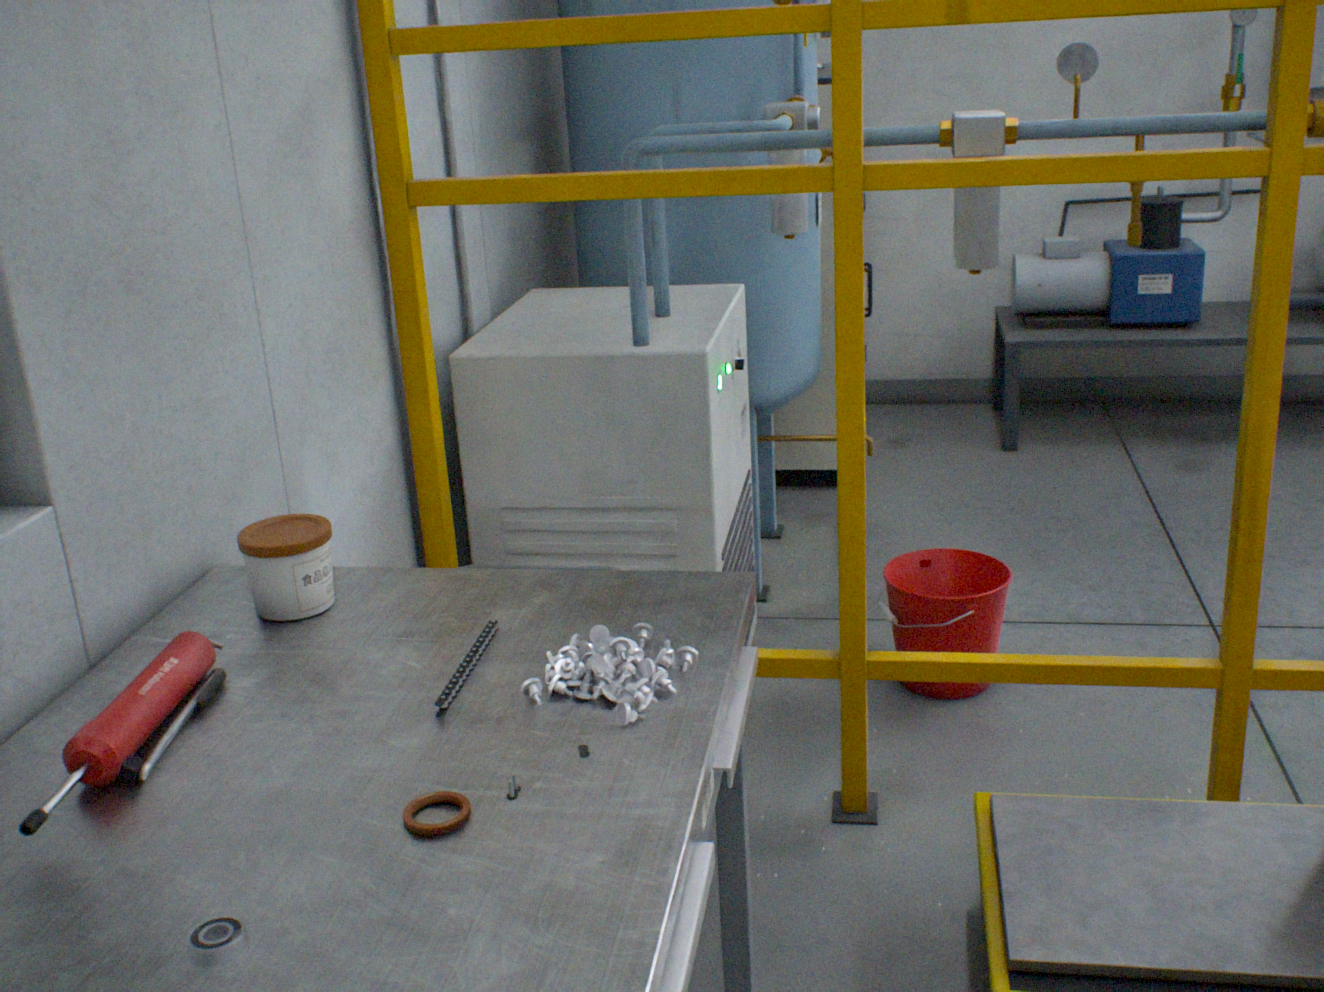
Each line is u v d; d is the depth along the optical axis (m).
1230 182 4.807
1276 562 3.773
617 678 1.495
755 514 3.648
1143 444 4.796
